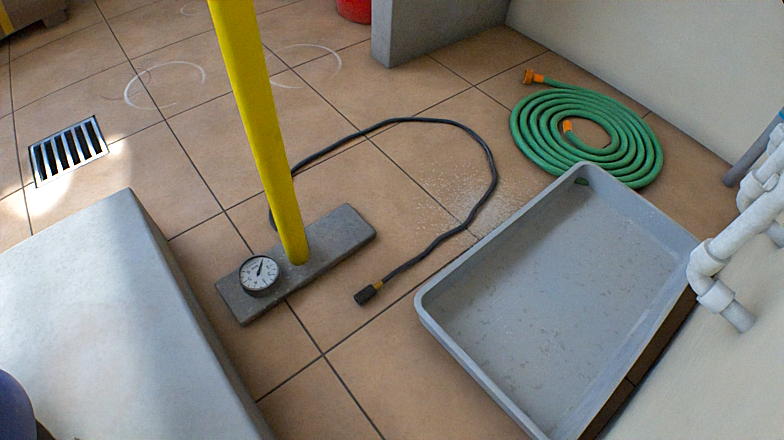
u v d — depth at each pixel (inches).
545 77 34.02
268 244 23.83
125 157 27.86
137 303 16.26
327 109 31.67
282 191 17.08
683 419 11.85
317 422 18.07
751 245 20.85
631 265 23.59
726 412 9.75
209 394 14.25
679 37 28.58
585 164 26.20
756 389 9.17
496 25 40.89
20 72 34.97
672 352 18.85
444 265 23.42
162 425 13.47
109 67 34.97
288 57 36.06
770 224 15.58
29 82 33.81
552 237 24.66
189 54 36.22
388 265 23.25
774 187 10.26
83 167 27.18
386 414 18.40
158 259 17.59
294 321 21.00
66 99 32.05
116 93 32.50
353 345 20.34
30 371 14.14
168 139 29.08
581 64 37.01
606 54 34.44
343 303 21.72
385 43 33.64
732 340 13.40
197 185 26.44
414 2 31.68
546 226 25.16
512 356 20.08
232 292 21.17
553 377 19.47
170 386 14.32
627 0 30.39
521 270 23.16
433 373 19.63
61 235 18.12
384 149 29.12
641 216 24.95
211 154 28.23
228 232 24.25
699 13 26.40
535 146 29.09
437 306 21.62
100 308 16.01
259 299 20.99
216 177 26.92
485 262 23.40
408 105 32.32
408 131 30.41
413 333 20.84
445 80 34.63
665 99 32.10
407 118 30.86
